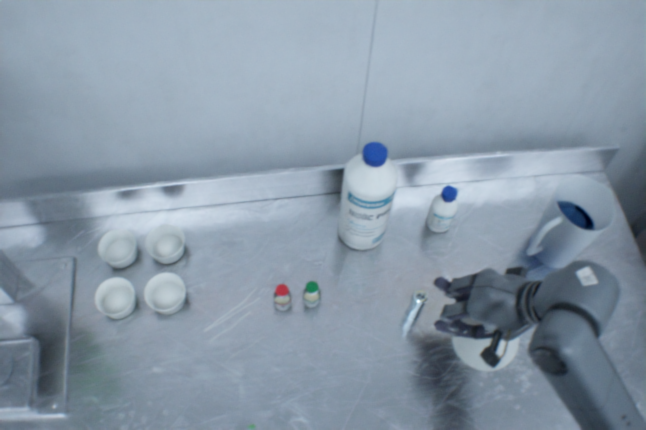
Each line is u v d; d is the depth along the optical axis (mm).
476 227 1041
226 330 927
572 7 828
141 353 901
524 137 1126
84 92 866
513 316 703
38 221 1022
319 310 949
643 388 873
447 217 985
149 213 1044
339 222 996
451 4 808
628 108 1074
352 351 912
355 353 910
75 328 919
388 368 897
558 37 885
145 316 936
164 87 886
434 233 1033
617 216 1062
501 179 1102
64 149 977
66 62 805
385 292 969
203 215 1044
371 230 949
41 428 825
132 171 1063
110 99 889
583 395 589
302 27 819
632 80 997
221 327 929
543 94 1013
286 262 996
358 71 914
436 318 944
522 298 691
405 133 1072
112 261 986
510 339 751
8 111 869
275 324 934
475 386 881
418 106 1008
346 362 902
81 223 1030
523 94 1007
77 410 845
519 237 1032
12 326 903
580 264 634
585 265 628
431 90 974
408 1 797
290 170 1003
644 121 1119
